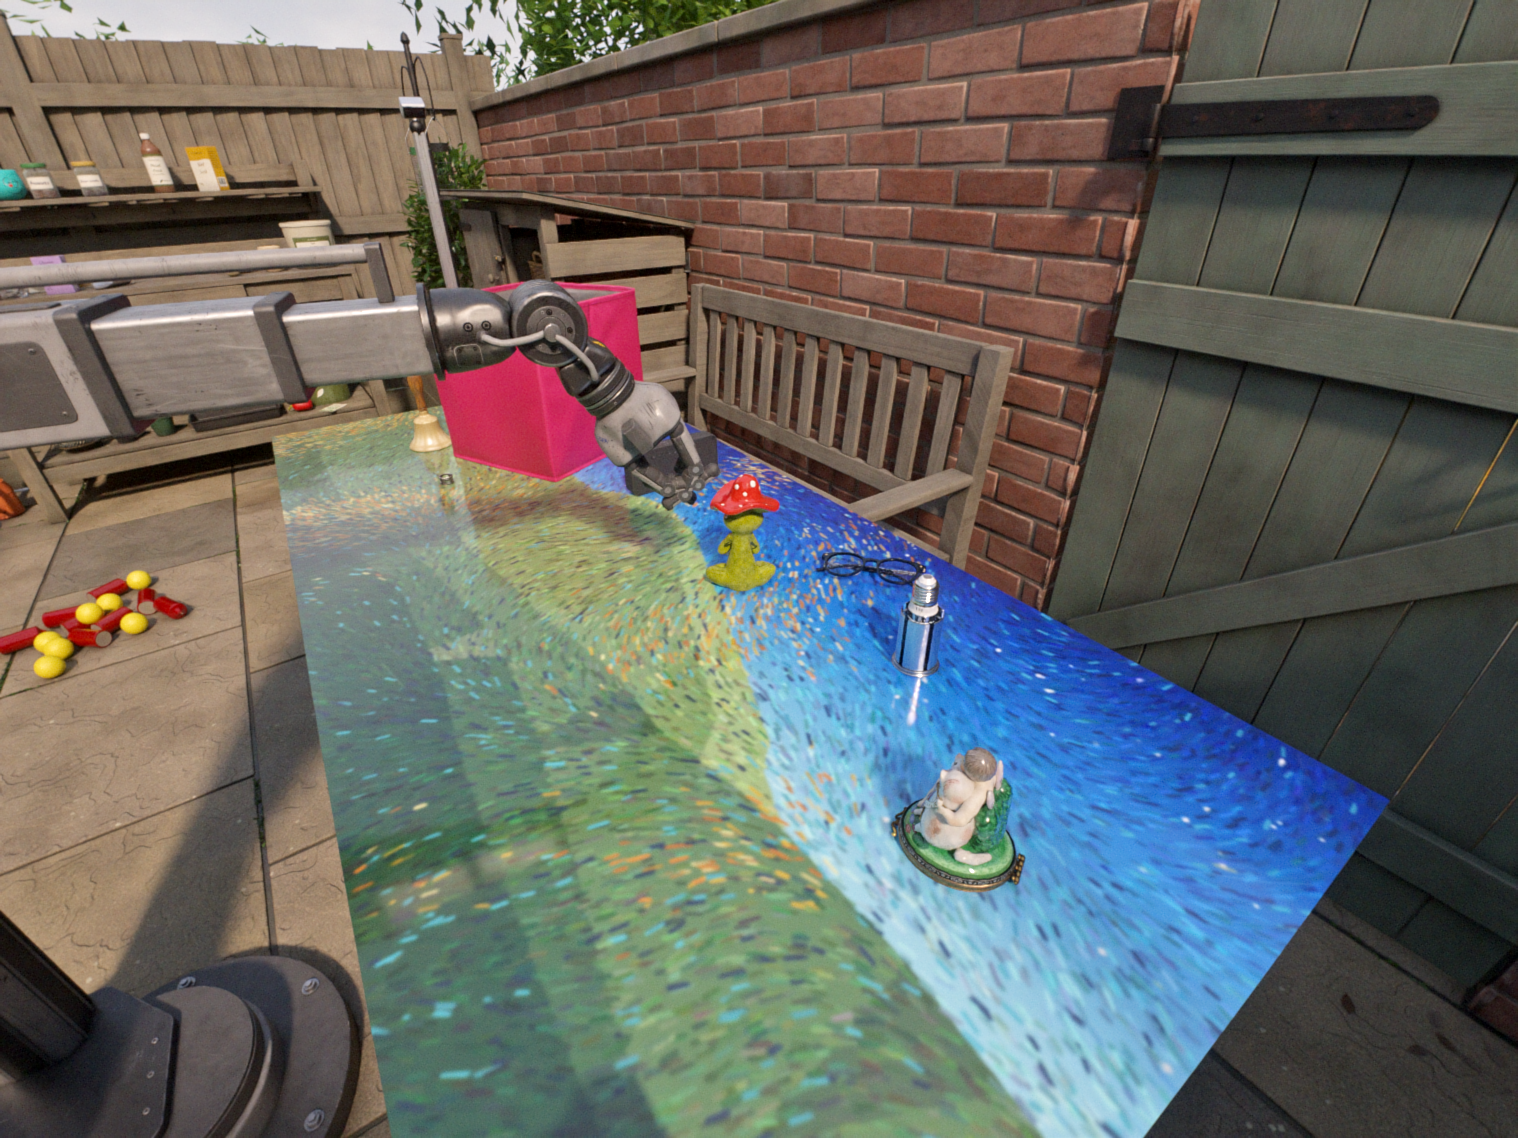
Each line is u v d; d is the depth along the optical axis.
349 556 0.934
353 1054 1.008
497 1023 0.415
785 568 0.891
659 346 2.498
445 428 1.403
